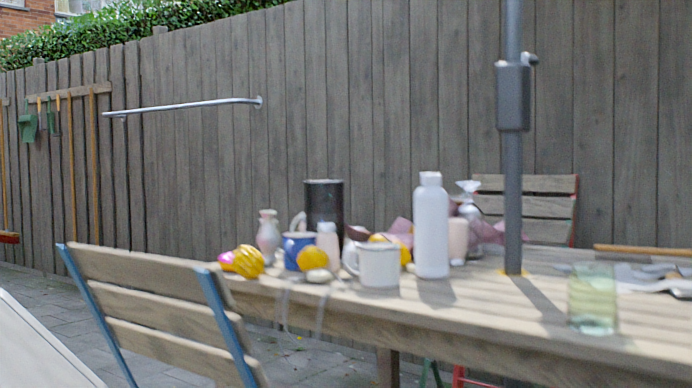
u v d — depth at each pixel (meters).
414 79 2.667
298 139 3.143
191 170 3.748
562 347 0.849
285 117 3.195
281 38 3.182
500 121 1.286
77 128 4.650
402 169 2.734
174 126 3.840
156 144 3.980
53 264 5.049
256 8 3.840
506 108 1.276
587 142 2.205
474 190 2.471
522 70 1.260
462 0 2.496
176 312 0.965
